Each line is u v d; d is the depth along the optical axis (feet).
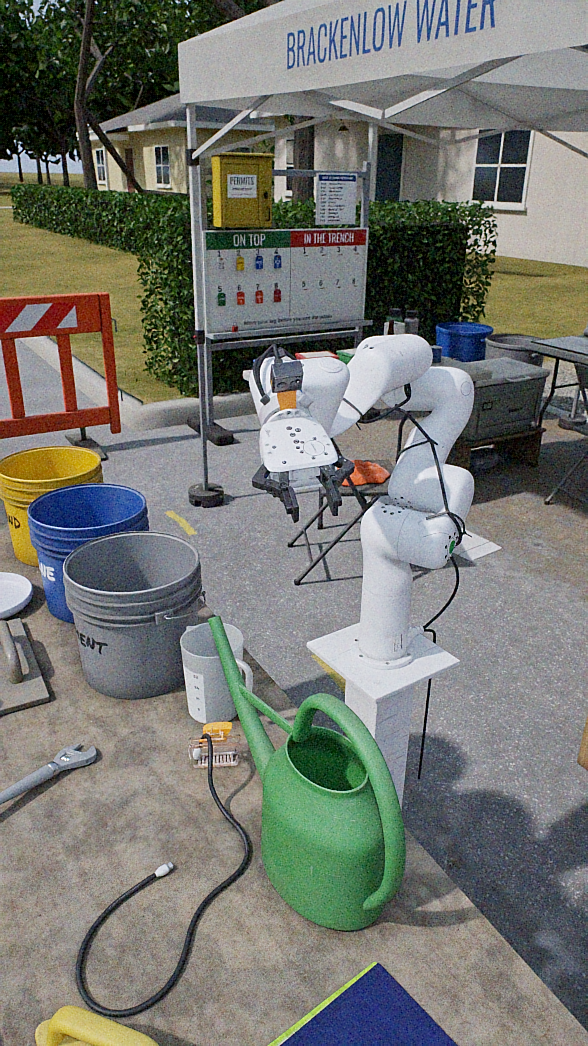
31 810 3.738
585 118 15.227
